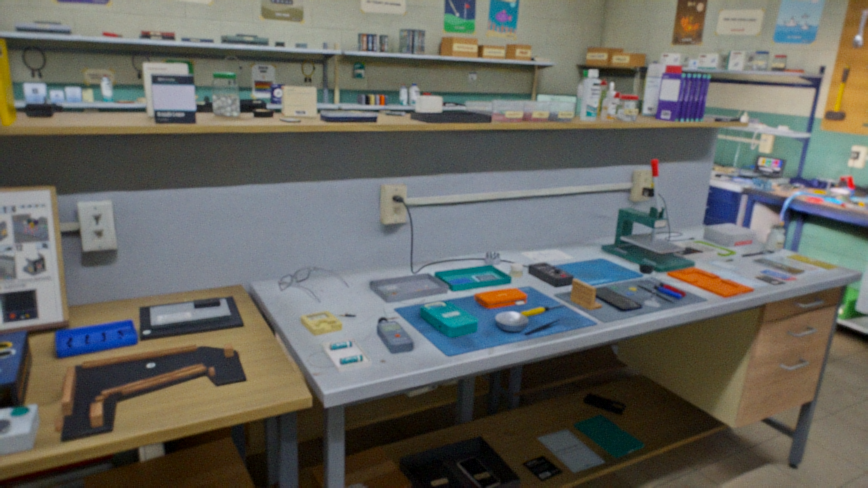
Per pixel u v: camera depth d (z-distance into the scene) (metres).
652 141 2.313
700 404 2.124
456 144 1.896
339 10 4.150
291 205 1.692
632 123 2.065
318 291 1.654
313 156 1.684
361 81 4.363
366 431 2.396
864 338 3.504
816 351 2.109
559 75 5.200
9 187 1.346
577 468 1.983
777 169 3.862
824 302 1.970
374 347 1.348
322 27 4.126
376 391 1.210
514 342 1.405
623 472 2.228
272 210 1.669
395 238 1.882
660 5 4.725
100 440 0.984
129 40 3.376
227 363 1.229
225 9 3.807
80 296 1.494
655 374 2.292
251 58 3.934
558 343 1.427
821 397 2.826
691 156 2.444
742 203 3.719
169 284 1.590
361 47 4.128
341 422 1.229
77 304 1.496
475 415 2.543
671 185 2.434
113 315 1.443
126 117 1.486
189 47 3.767
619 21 5.106
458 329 1.407
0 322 1.295
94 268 1.492
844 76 3.555
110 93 3.493
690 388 2.155
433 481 1.845
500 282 1.762
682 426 2.251
